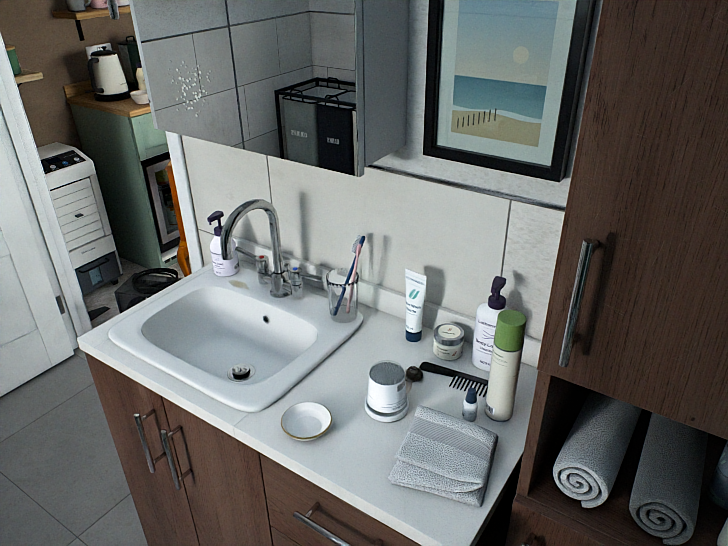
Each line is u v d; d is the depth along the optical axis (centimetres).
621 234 63.3
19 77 226.1
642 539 85.1
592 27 87.5
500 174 106.4
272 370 137.6
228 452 111.6
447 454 96.4
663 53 53.8
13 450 214.3
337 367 119.2
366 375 116.9
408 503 91.0
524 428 104.1
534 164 99.3
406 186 118.5
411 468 94.7
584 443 89.8
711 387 65.1
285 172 136.2
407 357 121.6
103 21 303.7
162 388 115.3
